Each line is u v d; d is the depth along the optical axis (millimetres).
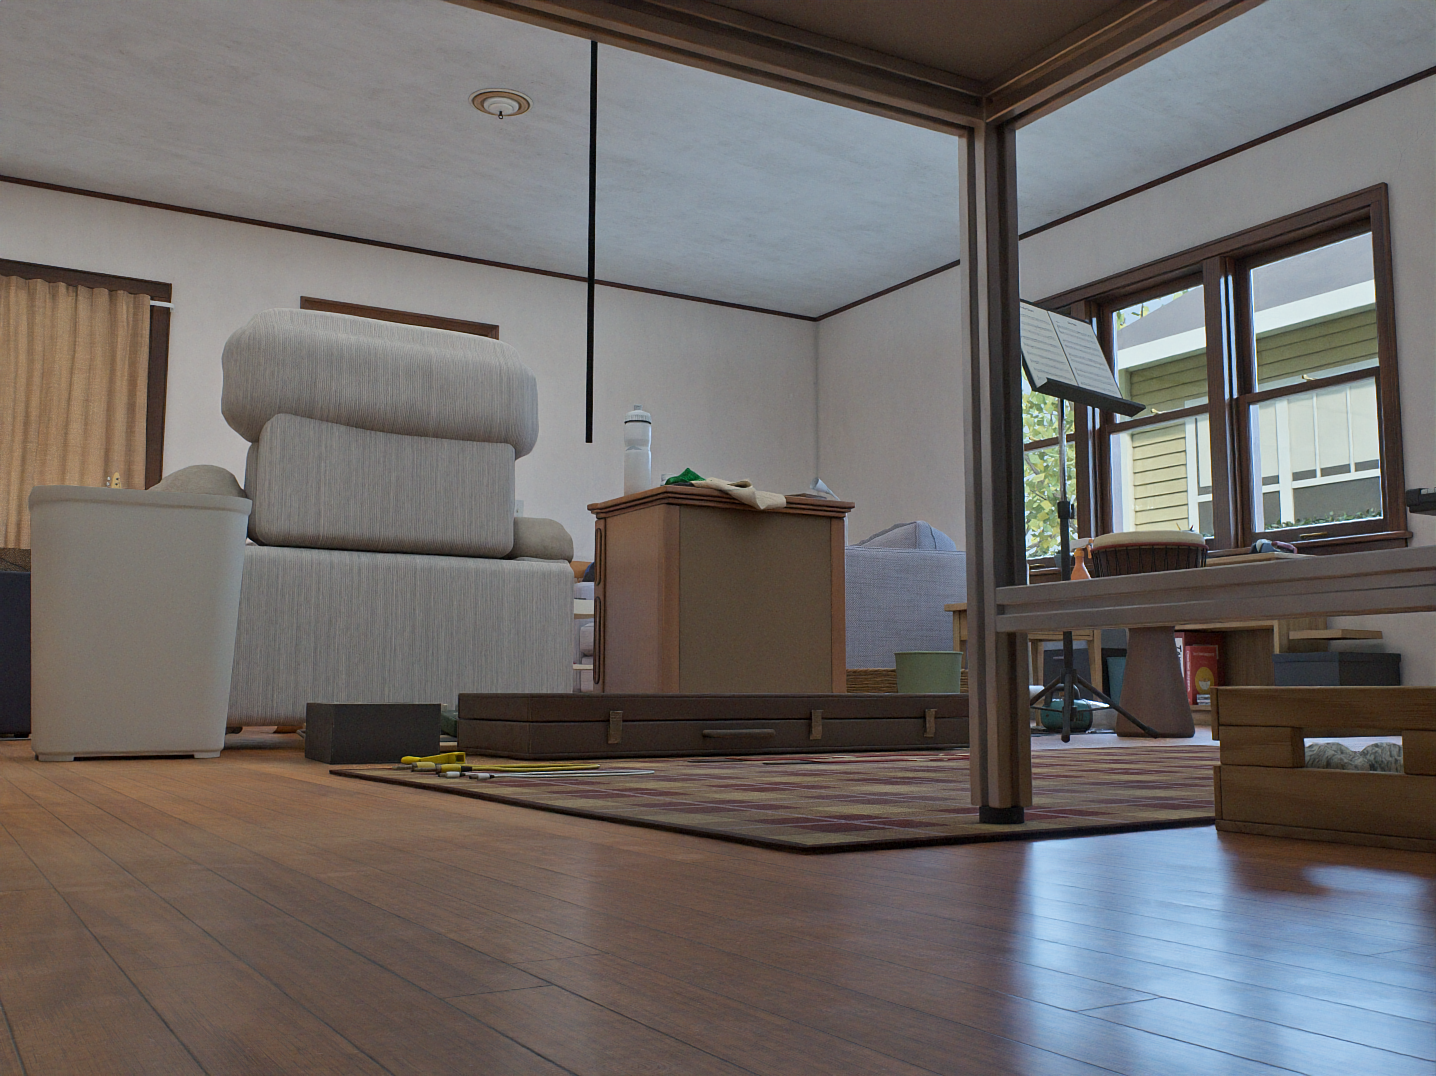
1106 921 742
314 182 6244
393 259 7103
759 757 2509
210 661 2586
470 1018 519
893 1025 509
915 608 4727
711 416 8028
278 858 1021
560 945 670
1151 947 666
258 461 3068
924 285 7604
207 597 2589
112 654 2501
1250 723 1211
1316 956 644
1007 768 1242
